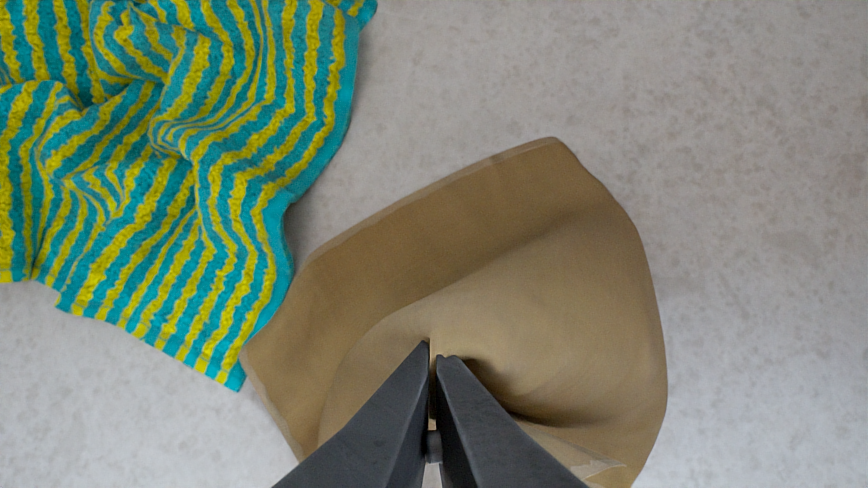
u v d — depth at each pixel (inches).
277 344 10.70
